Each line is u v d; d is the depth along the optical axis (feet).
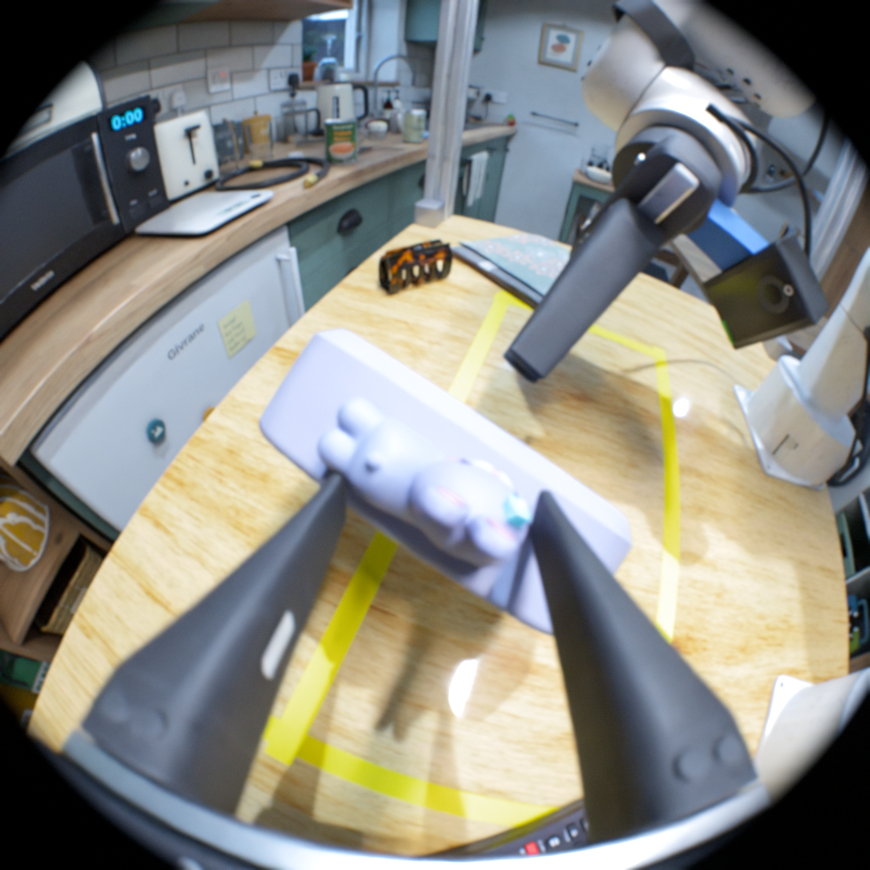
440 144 1.445
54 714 0.321
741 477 0.877
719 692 0.504
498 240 1.518
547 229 7.422
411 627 0.616
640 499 0.815
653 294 1.513
